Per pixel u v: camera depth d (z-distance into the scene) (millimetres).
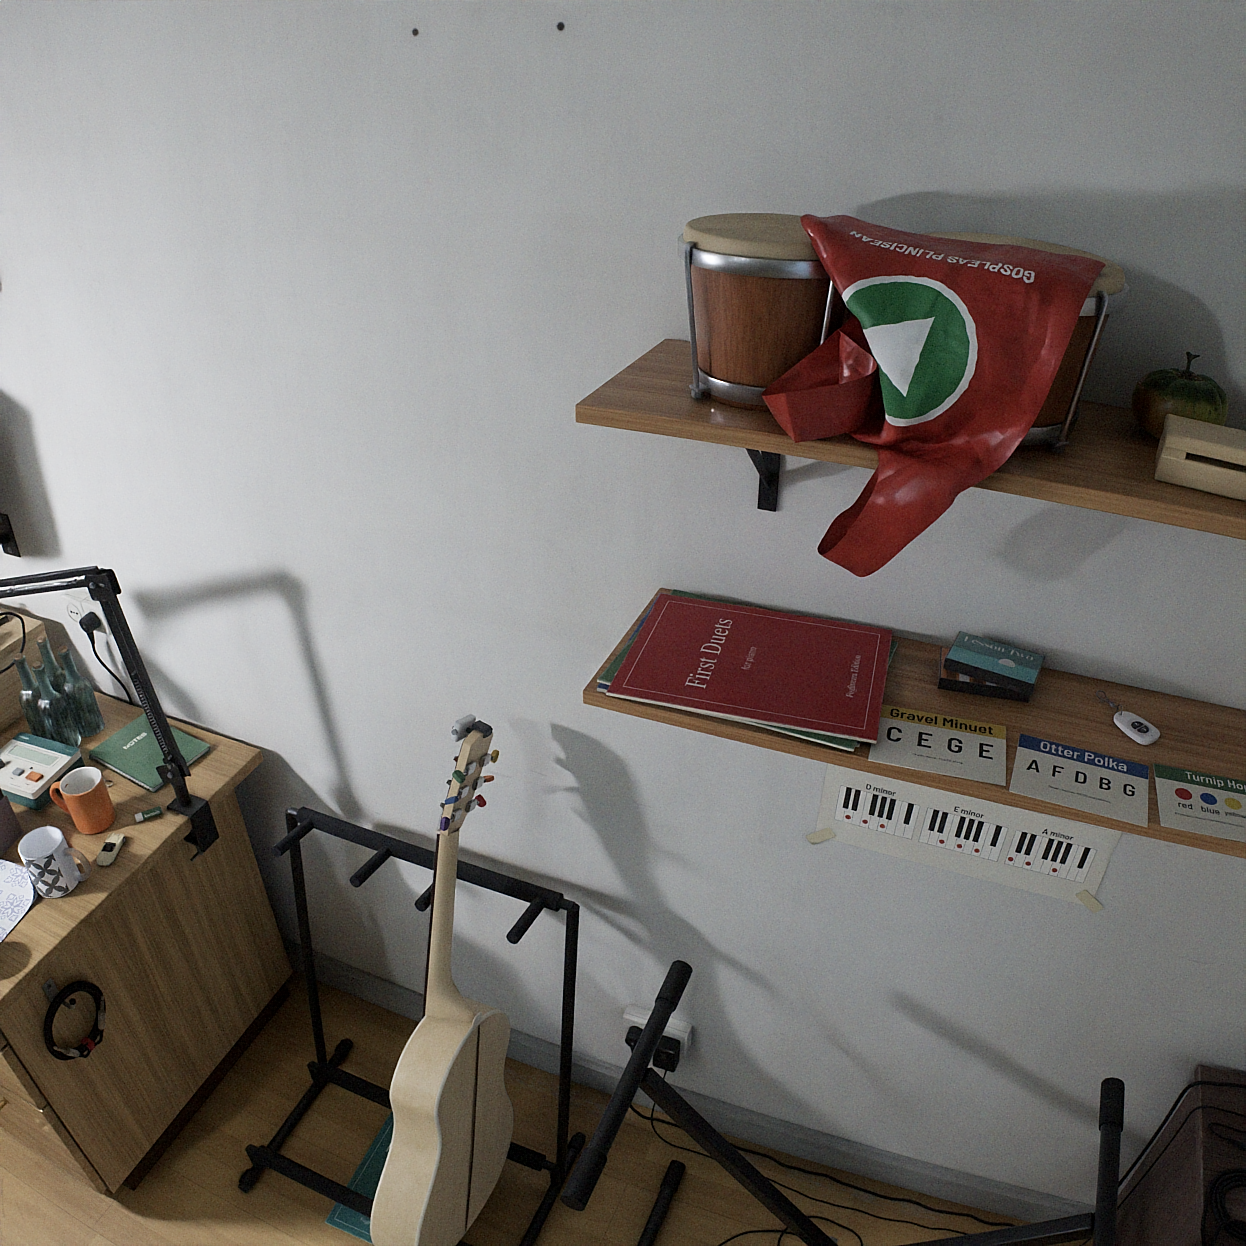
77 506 1742
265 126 1202
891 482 845
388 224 1214
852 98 946
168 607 1779
